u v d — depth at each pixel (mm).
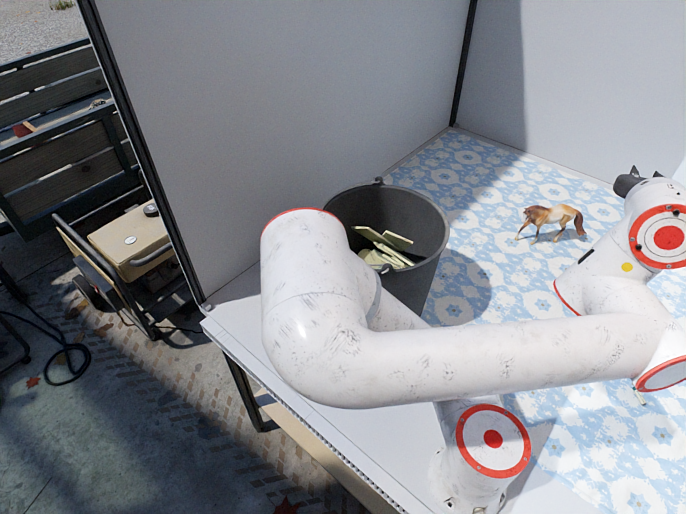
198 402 1784
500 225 1313
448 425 693
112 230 1726
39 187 1953
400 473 804
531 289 1125
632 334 442
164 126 801
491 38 1470
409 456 826
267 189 1108
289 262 458
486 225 1314
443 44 1432
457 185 1468
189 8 728
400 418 882
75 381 1860
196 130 859
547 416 875
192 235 985
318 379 391
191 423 1719
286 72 967
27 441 1665
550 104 1458
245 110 930
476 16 1462
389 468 811
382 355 399
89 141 2040
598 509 745
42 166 1921
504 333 430
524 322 451
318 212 520
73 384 1850
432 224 992
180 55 757
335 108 1161
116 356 1952
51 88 2782
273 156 1067
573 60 1331
